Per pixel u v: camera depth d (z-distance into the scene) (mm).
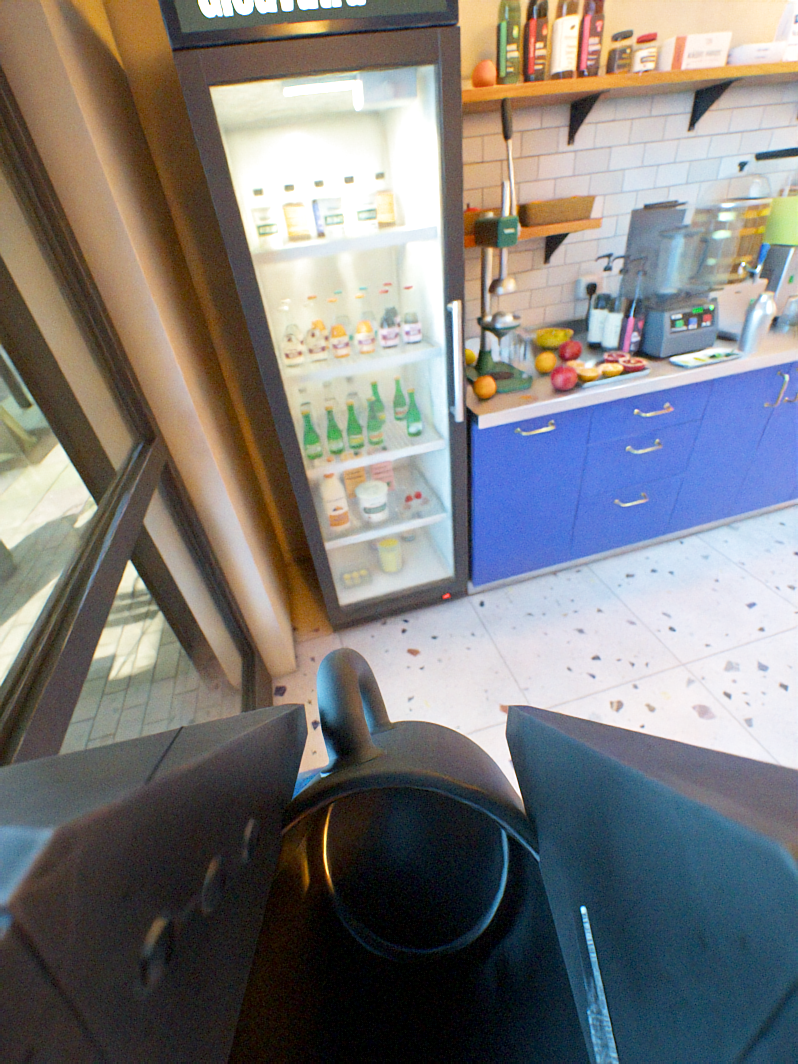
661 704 1498
